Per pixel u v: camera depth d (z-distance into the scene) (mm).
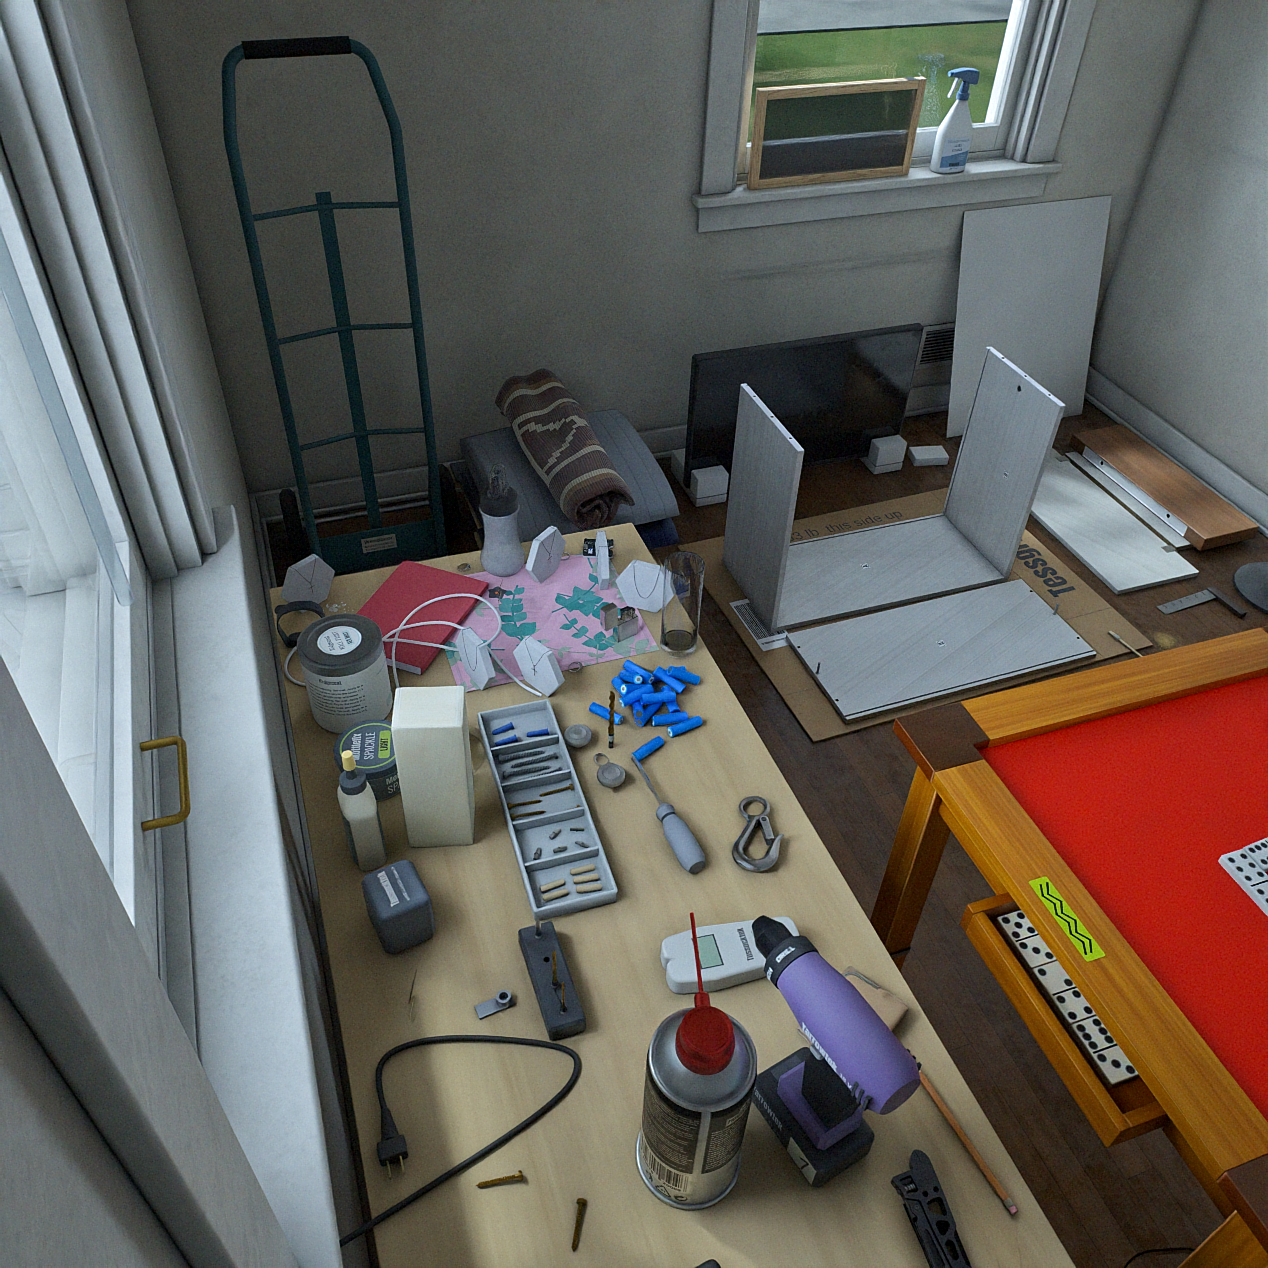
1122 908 1317
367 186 2611
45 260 1041
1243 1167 1070
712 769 1426
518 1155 1047
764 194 2927
